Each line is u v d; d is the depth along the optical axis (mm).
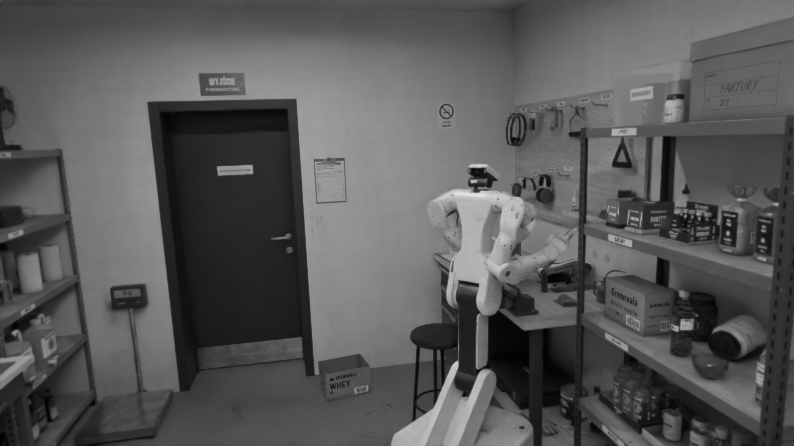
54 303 3499
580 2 2961
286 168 3966
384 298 3961
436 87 3791
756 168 1902
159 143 3466
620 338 2059
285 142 3935
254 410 3448
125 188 3477
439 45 3748
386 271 3931
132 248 3544
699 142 2161
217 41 3450
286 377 3920
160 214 3536
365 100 3703
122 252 3535
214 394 3692
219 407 3505
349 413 3365
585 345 3157
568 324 2451
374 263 3903
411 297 4004
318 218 3766
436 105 3811
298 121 3633
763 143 1867
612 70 2710
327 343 3926
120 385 3669
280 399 3584
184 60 3428
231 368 4115
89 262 3503
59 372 3574
